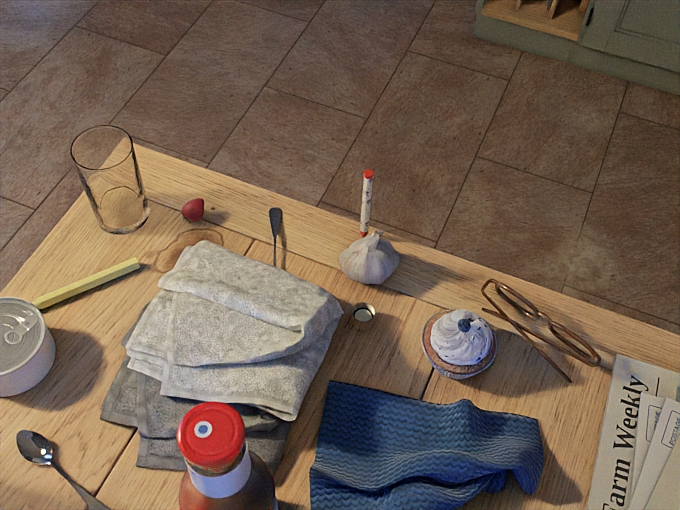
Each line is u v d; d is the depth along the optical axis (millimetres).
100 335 802
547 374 787
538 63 2197
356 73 2158
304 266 857
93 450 731
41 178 1914
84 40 2210
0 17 2259
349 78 2145
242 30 2251
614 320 826
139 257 859
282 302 756
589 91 2135
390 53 2208
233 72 2149
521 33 2183
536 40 2181
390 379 780
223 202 906
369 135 2023
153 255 861
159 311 769
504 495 715
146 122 2032
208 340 736
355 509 699
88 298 827
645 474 713
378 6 2328
